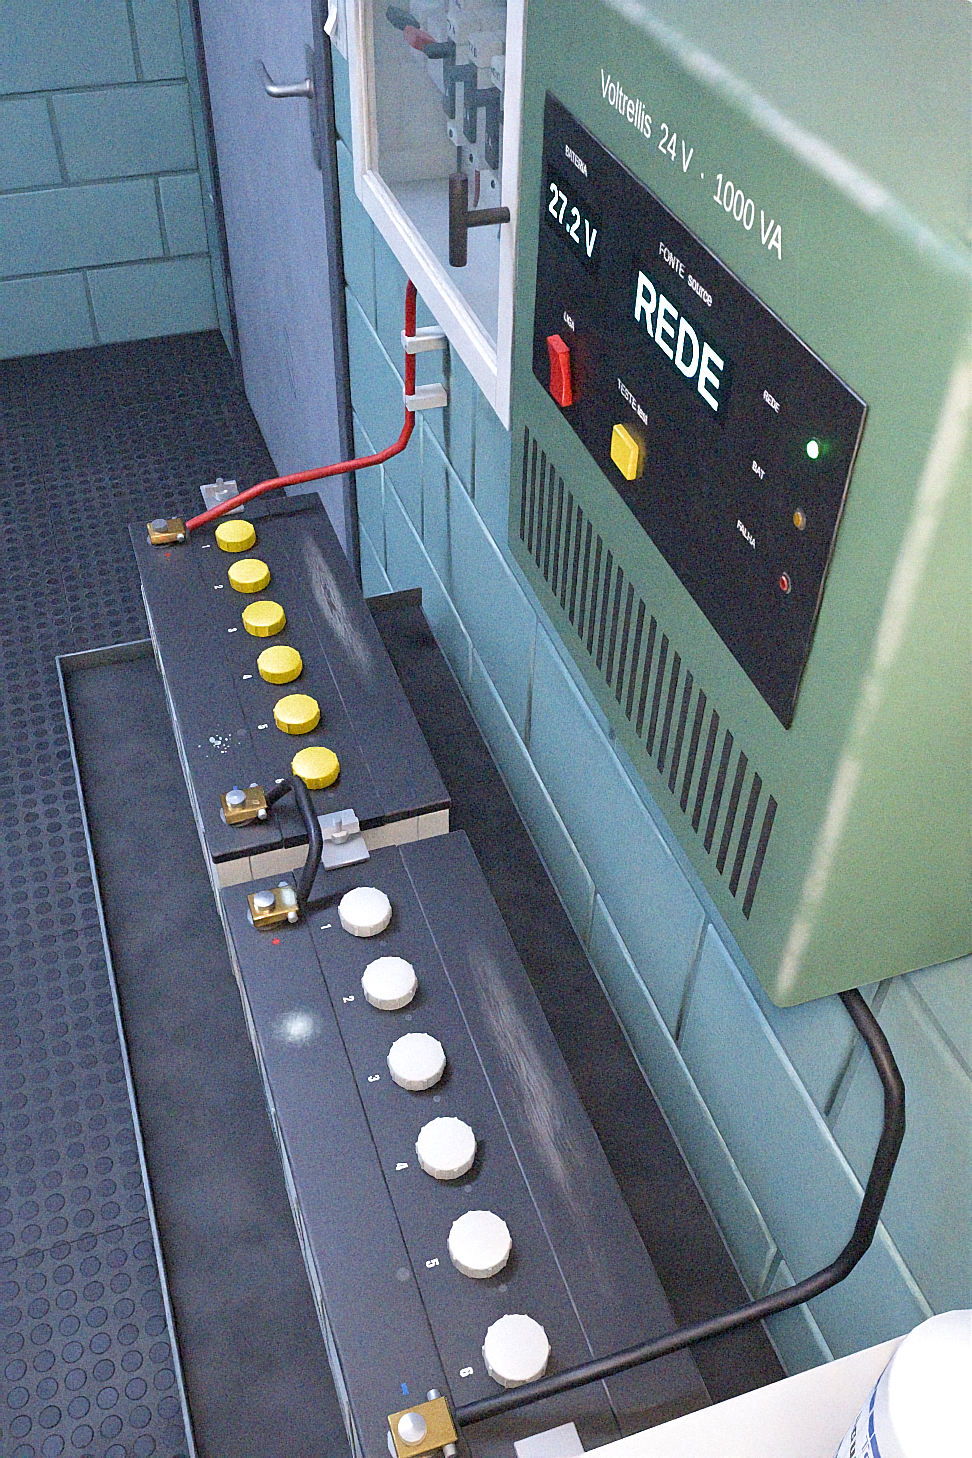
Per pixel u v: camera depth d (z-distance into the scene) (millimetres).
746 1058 1072
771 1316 1142
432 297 1053
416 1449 818
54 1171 1775
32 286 3176
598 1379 828
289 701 1288
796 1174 1026
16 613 2591
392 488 1879
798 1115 999
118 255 3192
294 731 1276
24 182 3015
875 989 850
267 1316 1100
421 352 1566
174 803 1501
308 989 1073
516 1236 931
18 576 2673
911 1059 818
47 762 2309
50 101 2924
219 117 2649
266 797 1200
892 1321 921
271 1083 1013
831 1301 1014
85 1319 1639
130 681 1643
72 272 3188
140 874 1428
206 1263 1130
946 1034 782
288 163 2081
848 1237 960
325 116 1720
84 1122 1827
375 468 1948
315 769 1224
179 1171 1189
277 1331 1091
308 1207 943
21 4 2779
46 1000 1965
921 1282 868
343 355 1953
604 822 1290
